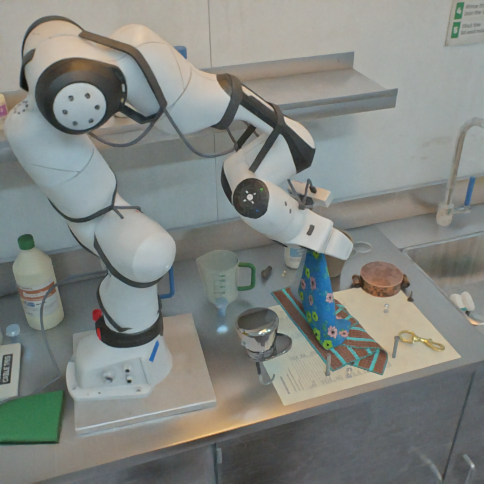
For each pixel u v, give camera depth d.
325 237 1.075
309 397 1.187
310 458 1.282
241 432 1.141
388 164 1.665
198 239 1.574
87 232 1.029
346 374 1.233
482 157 1.760
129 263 0.972
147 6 1.243
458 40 1.515
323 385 1.213
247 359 1.280
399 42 1.471
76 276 1.181
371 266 1.491
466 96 1.623
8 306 1.447
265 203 0.978
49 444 1.103
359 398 1.201
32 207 1.403
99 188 0.926
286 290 1.476
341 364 1.253
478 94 1.632
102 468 1.072
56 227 1.451
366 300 1.441
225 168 1.069
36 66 0.773
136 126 1.145
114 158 1.401
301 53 1.406
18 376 1.237
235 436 1.142
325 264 1.267
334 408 1.192
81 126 0.779
